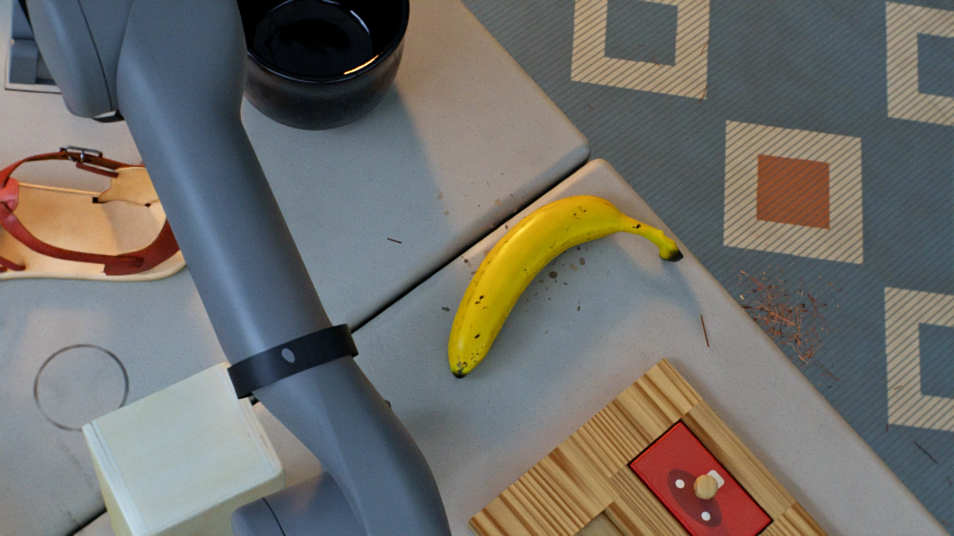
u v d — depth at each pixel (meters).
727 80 1.978
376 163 1.053
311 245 1.023
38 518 0.931
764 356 1.035
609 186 1.069
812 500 1.000
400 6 1.002
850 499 1.004
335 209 1.035
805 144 1.956
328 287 1.013
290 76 0.970
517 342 1.016
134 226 1.003
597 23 1.986
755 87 1.979
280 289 0.556
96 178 1.021
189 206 0.565
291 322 0.553
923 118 1.993
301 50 1.065
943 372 1.857
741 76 1.983
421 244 1.034
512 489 0.963
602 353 1.020
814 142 1.959
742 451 0.993
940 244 1.925
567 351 1.018
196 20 0.578
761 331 1.044
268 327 0.551
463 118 1.075
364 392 0.562
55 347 0.973
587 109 1.934
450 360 0.990
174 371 0.977
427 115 1.072
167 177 0.571
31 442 0.948
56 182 1.017
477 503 0.970
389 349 1.002
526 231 1.013
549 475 0.970
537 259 1.009
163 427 0.747
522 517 0.957
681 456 0.985
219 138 0.572
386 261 1.026
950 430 1.829
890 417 1.826
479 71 1.091
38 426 0.953
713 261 1.875
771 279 1.876
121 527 0.806
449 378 1.000
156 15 0.573
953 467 1.811
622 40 1.981
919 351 1.864
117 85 0.580
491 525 0.953
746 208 1.910
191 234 0.565
